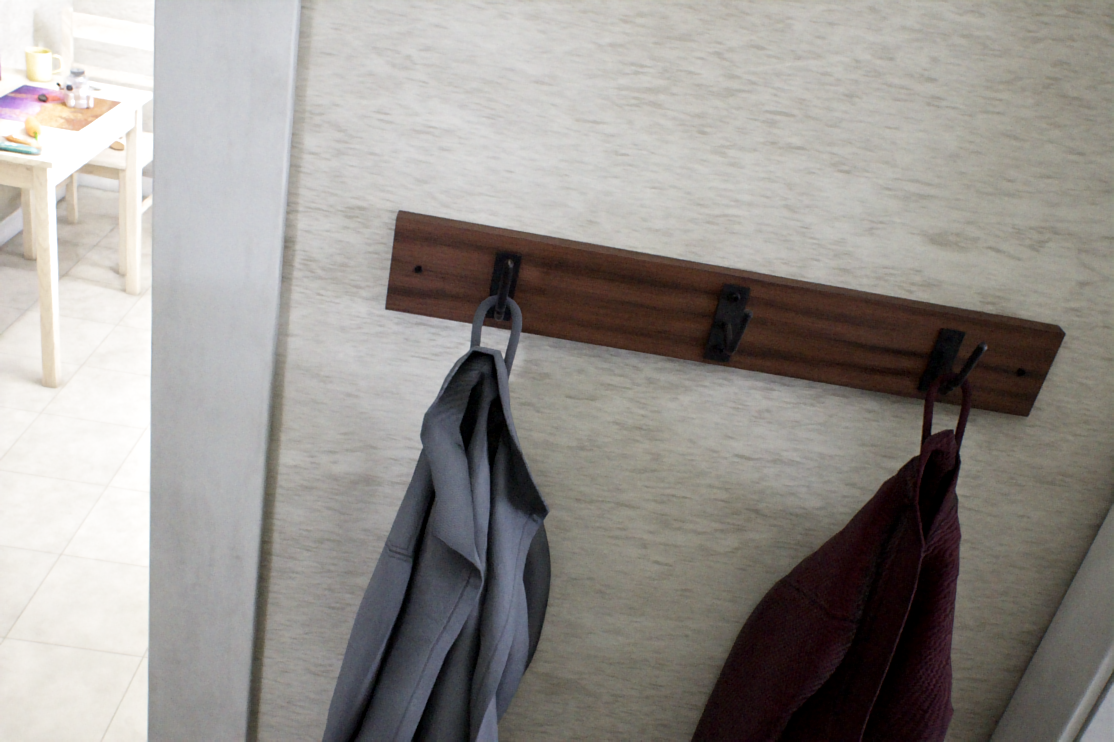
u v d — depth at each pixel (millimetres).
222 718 1212
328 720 1101
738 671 1131
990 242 956
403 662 1020
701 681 1204
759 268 969
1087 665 1069
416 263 950
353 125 911
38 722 2265
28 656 2414
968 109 900
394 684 1030
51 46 4297
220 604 1135
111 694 2364
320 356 1015
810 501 1088
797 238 955
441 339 1006
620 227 952
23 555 2690
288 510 1099
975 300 982
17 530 2765
